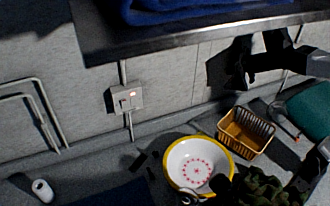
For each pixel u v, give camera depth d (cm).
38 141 71.5
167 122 87.4
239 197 70.5
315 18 36.5
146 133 87.0
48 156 75.1
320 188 73.8
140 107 74.7
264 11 33.8
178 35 28.8
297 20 35.1
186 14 30.0
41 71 56.9
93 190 73.1
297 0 37.9
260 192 69.3
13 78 54.8
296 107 93.0
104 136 79.8
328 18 37.9
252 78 73.0
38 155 73.7
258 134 87.0
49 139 72.9
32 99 57.1
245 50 71.7
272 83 99.8
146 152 83.2
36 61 54.6
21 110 61.7
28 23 48.1
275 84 99.7
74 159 80.3
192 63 75.5
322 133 83.8
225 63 81.3
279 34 63.3
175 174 75.8
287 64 62.6
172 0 28.9
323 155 65.1
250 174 75.4
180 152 80.7
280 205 68.4
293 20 34.8
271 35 65.1
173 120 88.0
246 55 71.9
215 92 89.8
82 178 75.7
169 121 87.5
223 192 54.7
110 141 82.2
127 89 68.3
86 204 69.4
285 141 87.1
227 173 73.7
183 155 81.2
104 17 31.0
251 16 32.4
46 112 65.7
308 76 107.3
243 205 64.6
